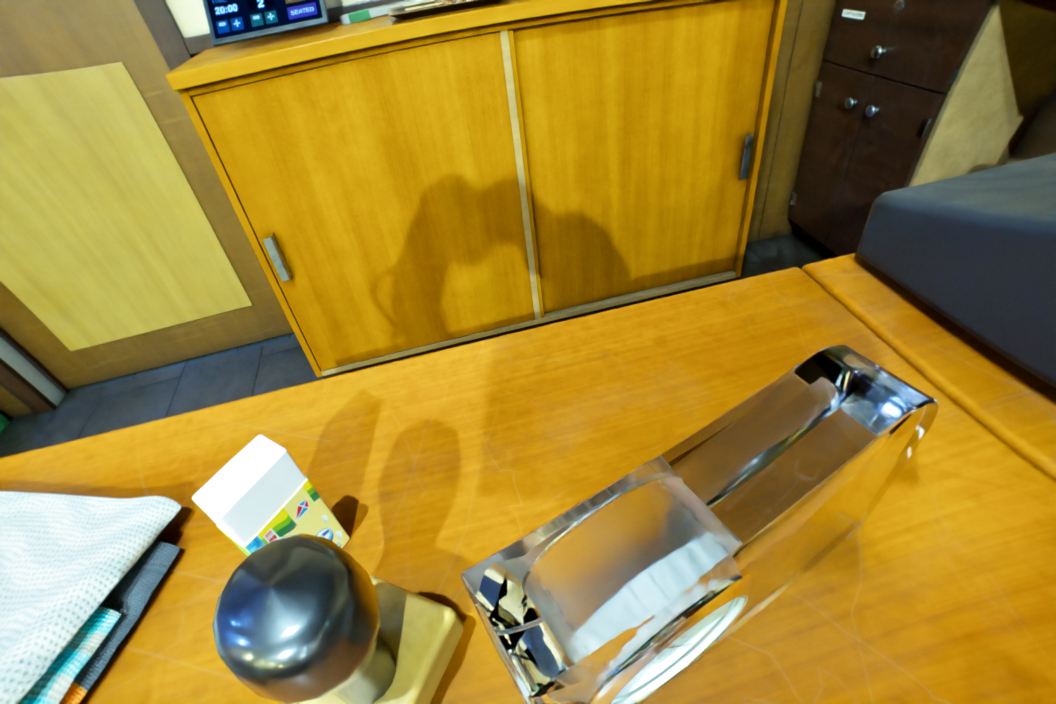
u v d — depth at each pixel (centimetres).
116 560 13.3
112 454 18.1
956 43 109.8
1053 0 105.8
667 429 16.2
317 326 137.1
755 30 112.9
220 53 102.0
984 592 11.4
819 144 157.1
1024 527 12.4
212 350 174.6
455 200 123.4
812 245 182.8
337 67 98.5
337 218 119.3
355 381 19.6
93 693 12.0
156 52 116.6
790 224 186.7
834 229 160.7
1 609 12.7
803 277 21.2
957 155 126.7
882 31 125.5
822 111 152.0
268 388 159.1
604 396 17.6
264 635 7.0
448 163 117.1
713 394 17.0
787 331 18.8
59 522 15.0
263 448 11.8
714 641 9.5
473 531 14.4
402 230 125.3
